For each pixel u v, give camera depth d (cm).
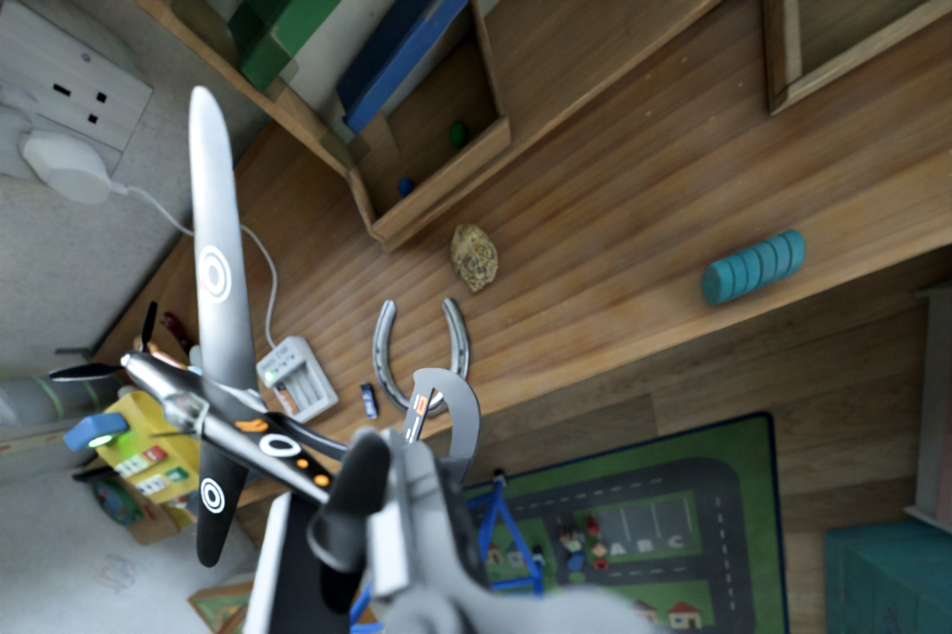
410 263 33.6
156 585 156.8
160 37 25.0
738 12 20.4
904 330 71.2
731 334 81.6
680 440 95.3
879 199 21.5
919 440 77.7
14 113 23.0
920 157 20.3
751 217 23.9
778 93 20.6
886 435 79.4
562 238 28.3
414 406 12.4
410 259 33.4
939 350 68.8
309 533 5.3
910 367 73.2
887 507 85.3
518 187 27.9
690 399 90.5
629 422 98.5
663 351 88.1
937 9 17.2
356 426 45.2
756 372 83.0
